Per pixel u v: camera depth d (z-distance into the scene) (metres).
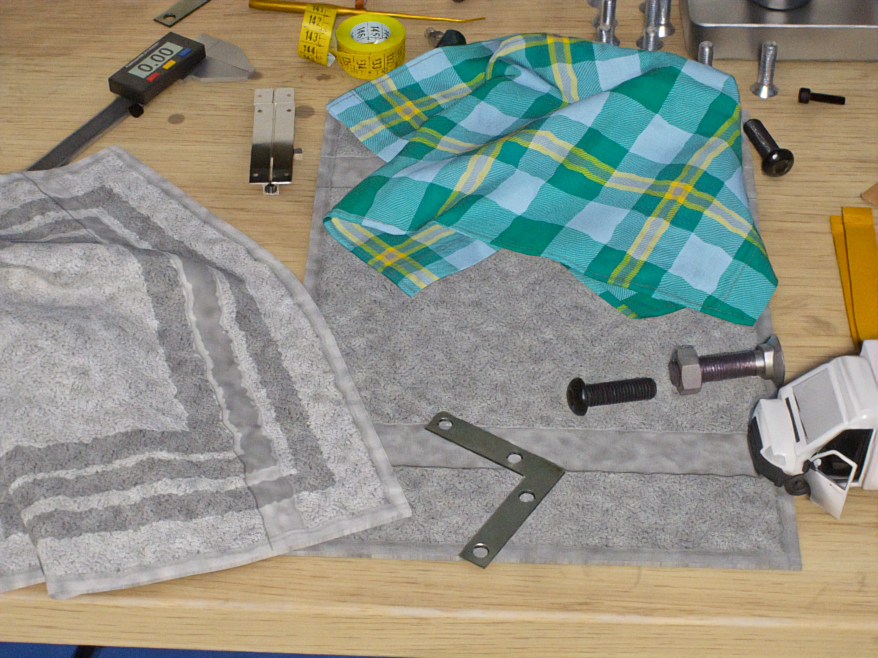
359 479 0.896
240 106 1.137
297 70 1.165
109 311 0.972
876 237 1.041
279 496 0.888
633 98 1.042
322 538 0.870
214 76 1.155
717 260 0.997
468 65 1.145
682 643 0.853
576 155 1.044
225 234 1.040
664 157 1.047
